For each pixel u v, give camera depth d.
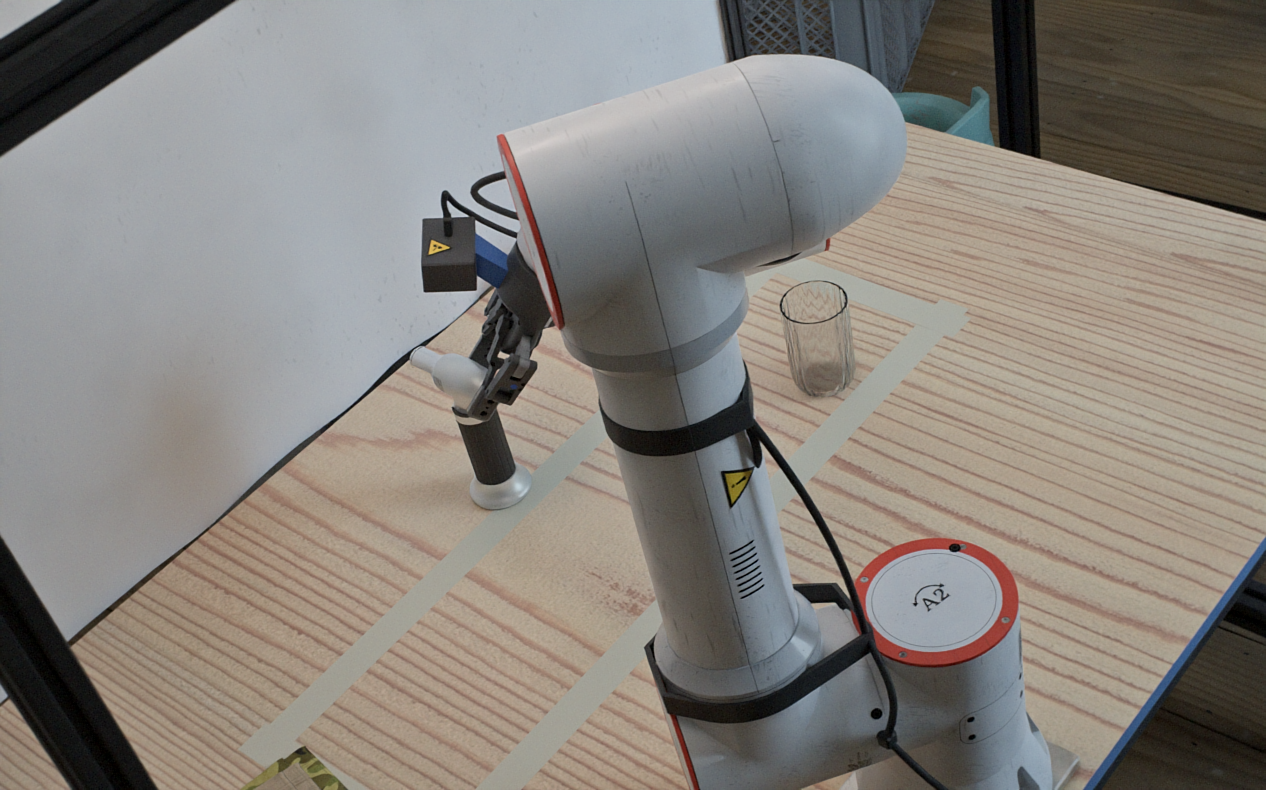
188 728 1.573
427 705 1.540
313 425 1.837
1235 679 2.299
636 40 2.022
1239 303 1.719
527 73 1.900
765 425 1.720
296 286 1.750
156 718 1.589
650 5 2.022
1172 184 3.074
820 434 1.695
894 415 1.695
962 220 1.896
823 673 1.187
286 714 1.563
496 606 1.611
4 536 1.588
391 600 1.642
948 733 1.237
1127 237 1.824
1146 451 1.599
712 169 0.961
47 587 1.645
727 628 1.148
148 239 1.601
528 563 1.643
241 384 1.746
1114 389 1.665
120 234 1.575
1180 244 1.800
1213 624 1.507
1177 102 3.247
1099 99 3.301
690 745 1.197
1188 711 2.277
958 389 1.705
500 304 1.575
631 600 1.585
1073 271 1.800
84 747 0.568
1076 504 1.568
